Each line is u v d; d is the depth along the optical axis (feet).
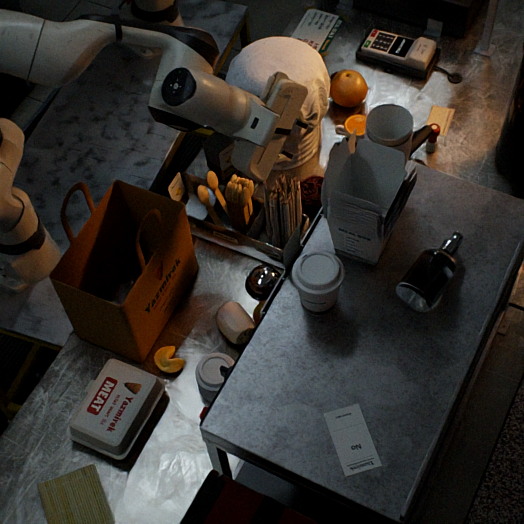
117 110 7.931
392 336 4.822
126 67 8.209
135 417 5.738
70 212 7.355
